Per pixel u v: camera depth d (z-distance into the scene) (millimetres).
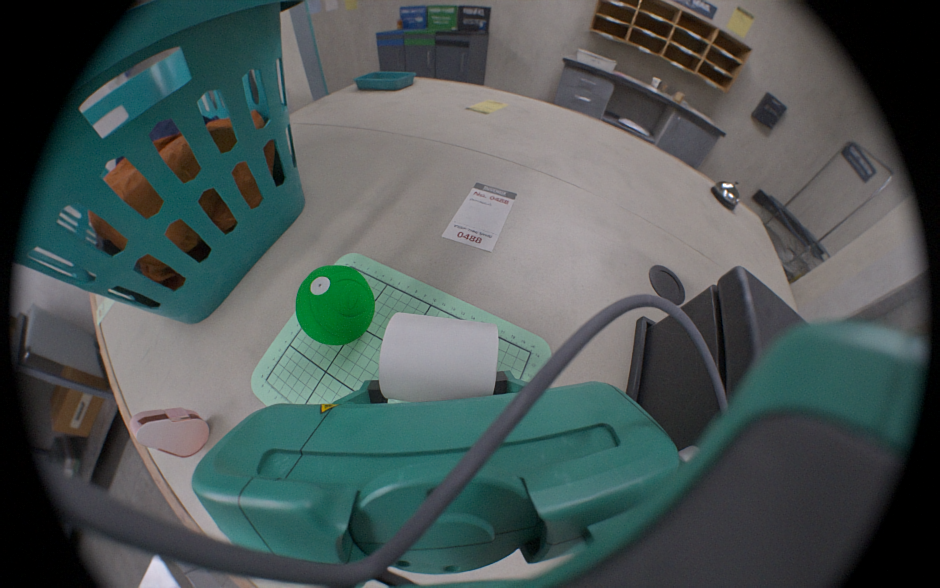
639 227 314
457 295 236
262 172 184
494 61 1834
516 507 62
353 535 58
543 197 318
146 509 531
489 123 429
